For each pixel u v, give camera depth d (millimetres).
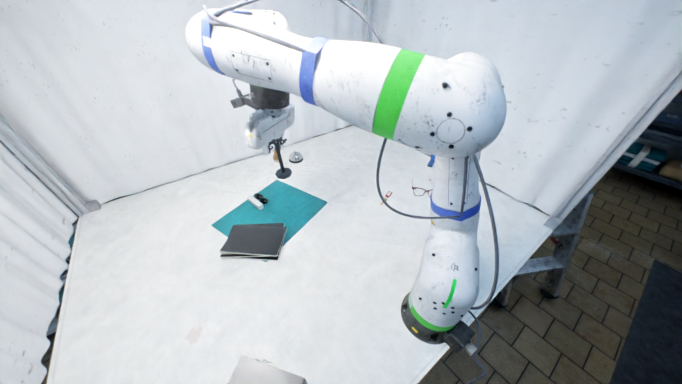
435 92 283
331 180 1198
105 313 690
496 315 1532
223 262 825
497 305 1555
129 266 814
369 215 1001
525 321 1501
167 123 1062
